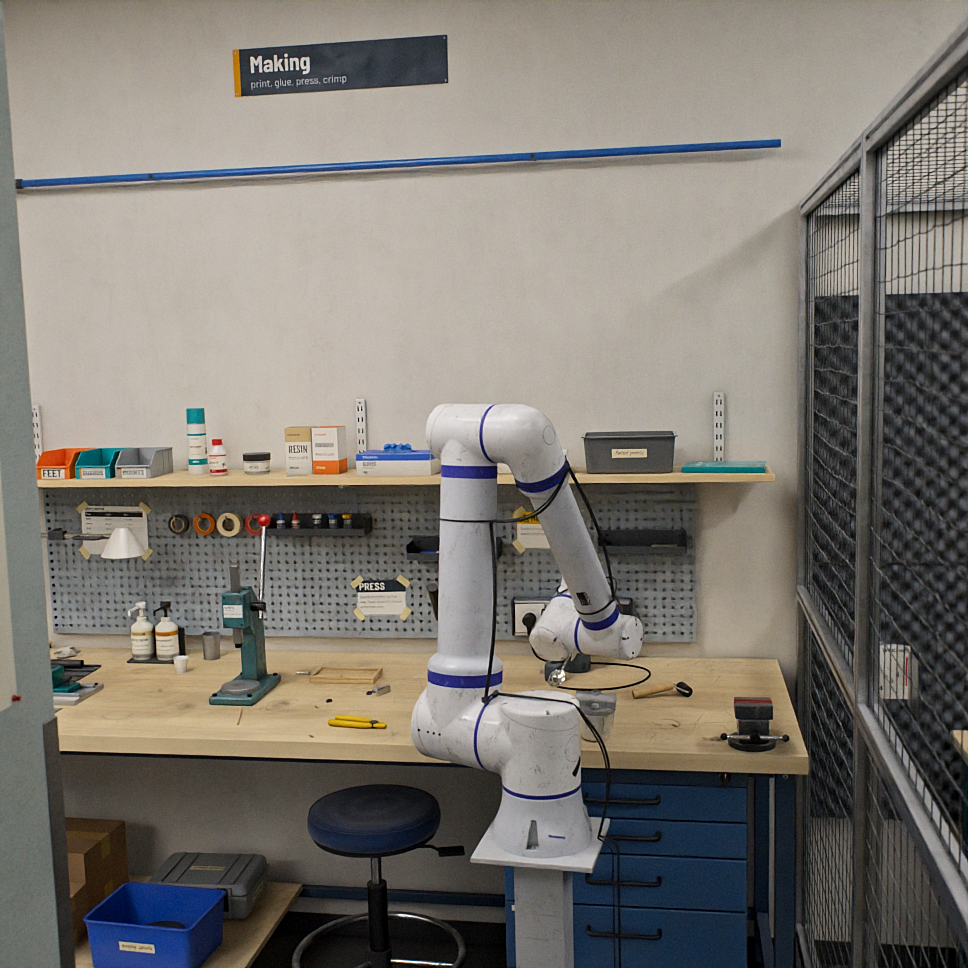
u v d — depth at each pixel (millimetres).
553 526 2435
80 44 3416
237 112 3366
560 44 3198
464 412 2387
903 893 3338
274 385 3451
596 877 2673
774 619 3300
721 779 2588
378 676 3212
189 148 3402
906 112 1694
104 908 3163
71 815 3738
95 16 3398
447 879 3558
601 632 2602
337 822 2899
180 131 3400
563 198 3249
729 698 2955
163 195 3433
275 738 2744
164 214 3439
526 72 3222
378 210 3336
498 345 3329
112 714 2962
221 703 3008
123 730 2833
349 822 2899
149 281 3473
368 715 2897
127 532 3372
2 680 1509
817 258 3160
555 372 3312
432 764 2756
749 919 3357
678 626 3319
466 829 3528
